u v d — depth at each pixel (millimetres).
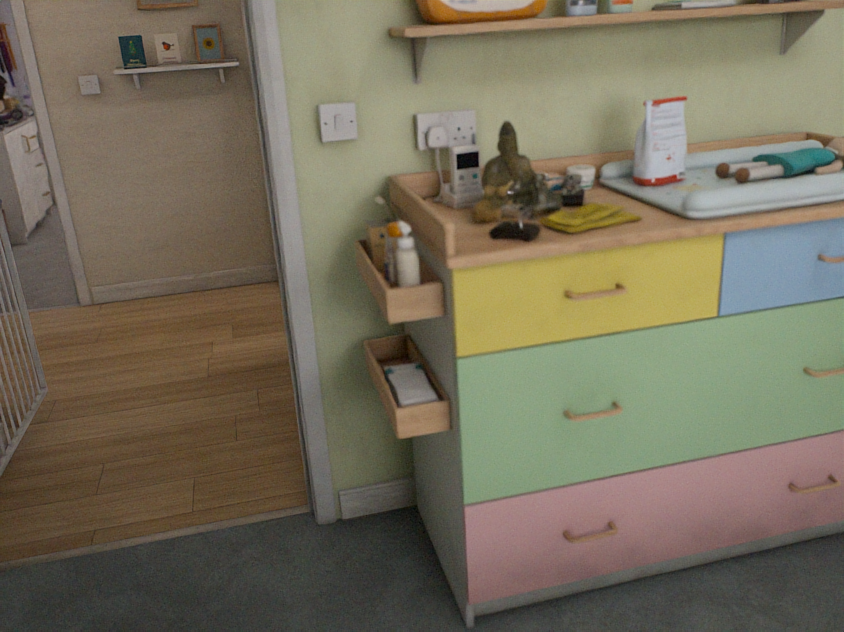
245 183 4094
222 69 3801
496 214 1656
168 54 3724
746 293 1653
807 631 1733
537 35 1898
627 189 1811
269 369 3207
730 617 1785
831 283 1699
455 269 1471
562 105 1974
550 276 1525
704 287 1622
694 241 1579
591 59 1952
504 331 1541
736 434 1778
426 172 1907
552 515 1726
